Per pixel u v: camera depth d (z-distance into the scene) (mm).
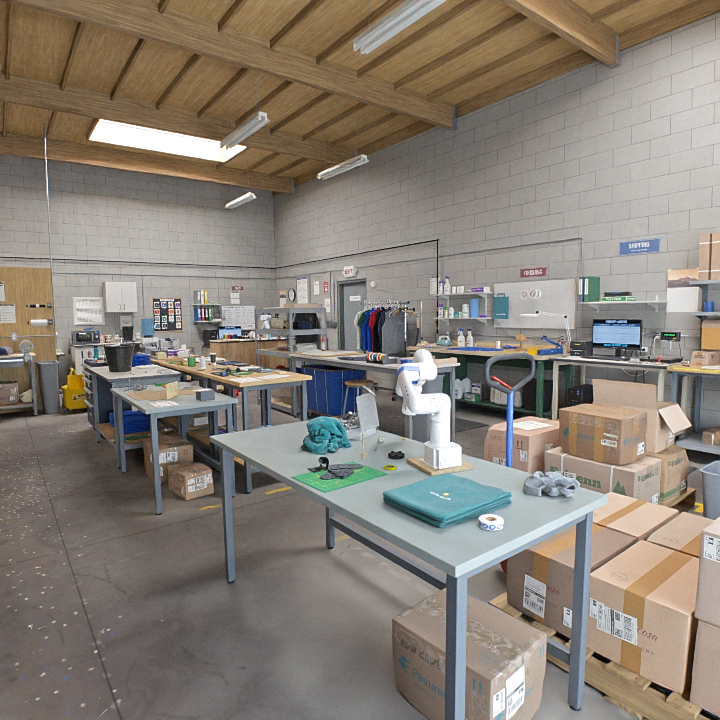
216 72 6183
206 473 3911
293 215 11368
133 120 6894
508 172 6681
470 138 7154
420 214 8083
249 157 9642
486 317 7056
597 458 3139
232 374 4275
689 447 4530
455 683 1290
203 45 5042
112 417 5339
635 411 3230
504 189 6752
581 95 5782
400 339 8333
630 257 5478
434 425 1973
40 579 2645
